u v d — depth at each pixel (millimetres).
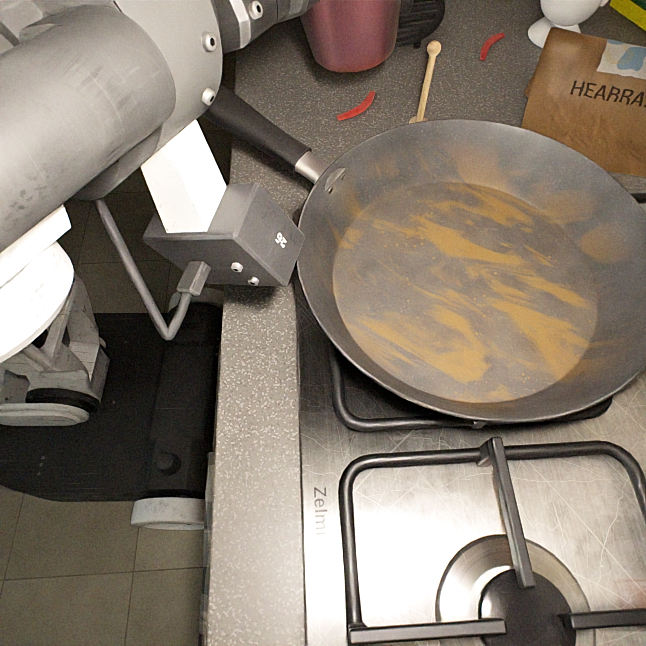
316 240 369
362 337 357
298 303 426
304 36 625
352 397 384
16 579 1134
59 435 1125
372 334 358
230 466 365
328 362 399
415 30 608
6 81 109
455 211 414
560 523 339
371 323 363
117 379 1191
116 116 127
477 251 394
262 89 575
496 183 424
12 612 1102
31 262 152
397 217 412
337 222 394
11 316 148
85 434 1126
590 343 353
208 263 251
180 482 1032
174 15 168
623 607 315
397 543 333
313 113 554
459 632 273
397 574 324
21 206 111
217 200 230
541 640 285
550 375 342
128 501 1216
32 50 117
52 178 116
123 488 1068
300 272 332
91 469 1088
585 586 321
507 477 314
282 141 384
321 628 310
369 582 322
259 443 373
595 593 319
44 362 784
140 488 1049
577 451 347
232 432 378
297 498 354
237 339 416
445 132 409
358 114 553
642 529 337
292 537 341
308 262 350
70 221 1650
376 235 402
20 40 133
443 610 312
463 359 348
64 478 1079
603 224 379
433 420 358
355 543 321
